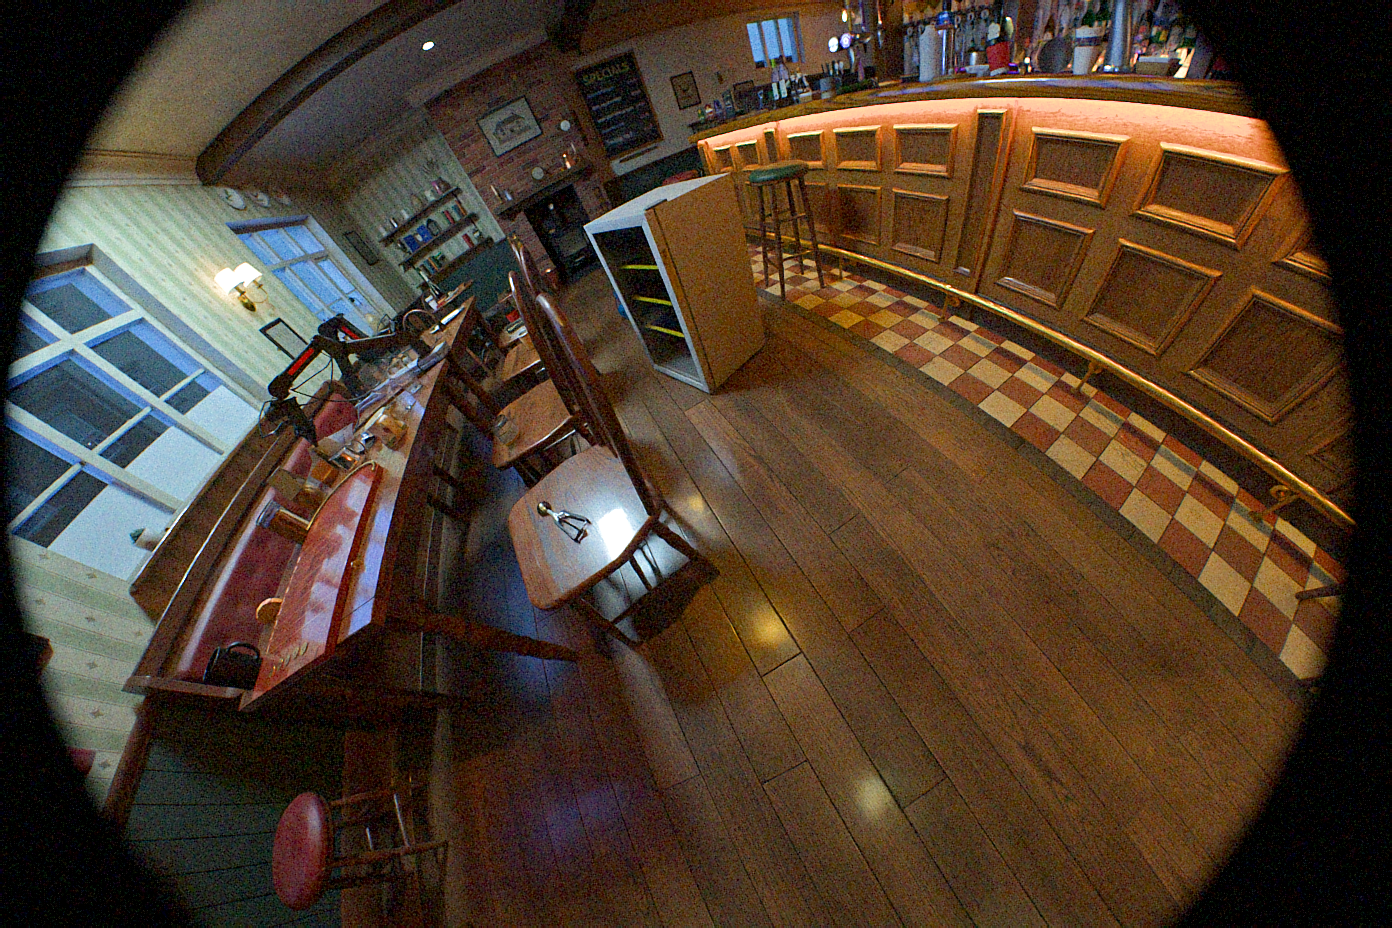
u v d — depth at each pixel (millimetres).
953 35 677
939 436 1021
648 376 1822
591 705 885
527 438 1063
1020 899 290
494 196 2919
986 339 1185
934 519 874
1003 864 347
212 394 966
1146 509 585
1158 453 634
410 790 815
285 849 381
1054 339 868
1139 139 377
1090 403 834
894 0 1427
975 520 819
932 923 329
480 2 1252
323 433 1433
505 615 1185
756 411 1390
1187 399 557
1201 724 283
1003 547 743
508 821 704
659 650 935
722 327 1372
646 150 3485
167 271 722
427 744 921
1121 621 495
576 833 655
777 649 831
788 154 1651
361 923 459
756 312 1467
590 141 3216
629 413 1674
